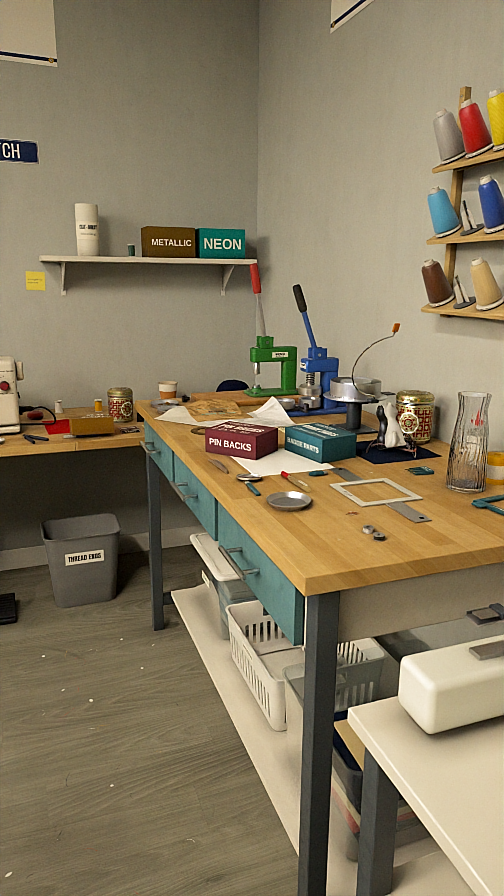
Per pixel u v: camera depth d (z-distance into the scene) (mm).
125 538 3118
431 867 1027
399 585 1090
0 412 2345
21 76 2501
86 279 2766
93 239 2594
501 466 1369
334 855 1341
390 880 976
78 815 1628
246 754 1835
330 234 2298
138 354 2923
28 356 2762
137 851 1529
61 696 2079
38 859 1508
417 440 1693
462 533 1118
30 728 1934
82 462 2958
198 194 2840
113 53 2590
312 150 2378
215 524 1463
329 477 1420
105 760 1809
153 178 2758
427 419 1687
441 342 1747
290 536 1097
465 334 1651
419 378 1856
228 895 1425
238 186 2892
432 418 1710
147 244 2648
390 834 951
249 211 2937
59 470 2930
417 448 1661
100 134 2646
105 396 2919
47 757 1819
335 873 1302
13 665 2240
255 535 1145
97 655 2301
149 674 2194
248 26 2741
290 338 2709
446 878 1009
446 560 1036
